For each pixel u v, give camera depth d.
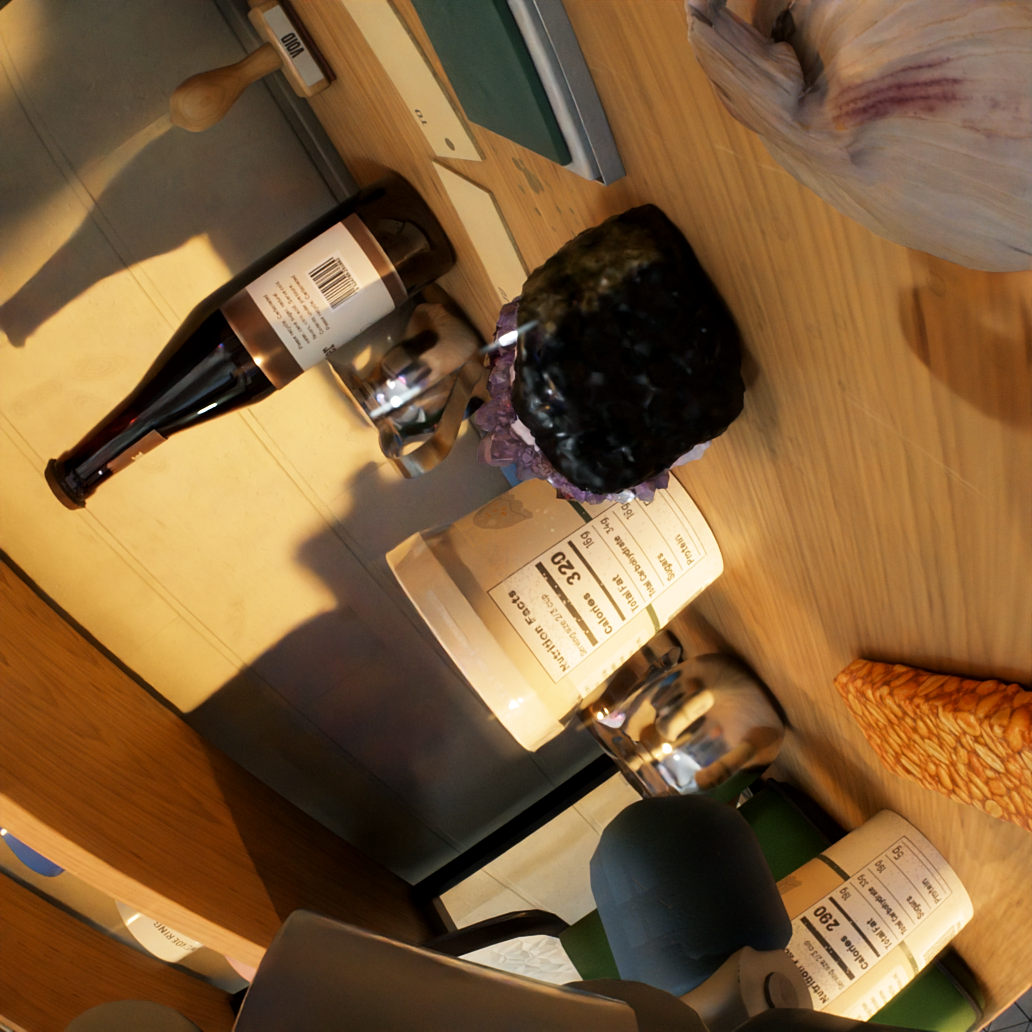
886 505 0.197
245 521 0.635
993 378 0.130
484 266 0.379
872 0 0.052
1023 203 0.058
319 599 0.704
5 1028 0.462
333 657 0.743
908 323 0.143
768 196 0.156
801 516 0.251
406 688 0.802
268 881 0.608
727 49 0.058
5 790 0.367
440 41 0.206
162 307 0.524
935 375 0.146
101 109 0.428
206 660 0.682
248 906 0.546
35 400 0.508
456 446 0.688
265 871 0.617
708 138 0.160
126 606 0.622
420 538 0.351
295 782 0.801
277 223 0.530
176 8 0.412
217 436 0.590
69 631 0.576
